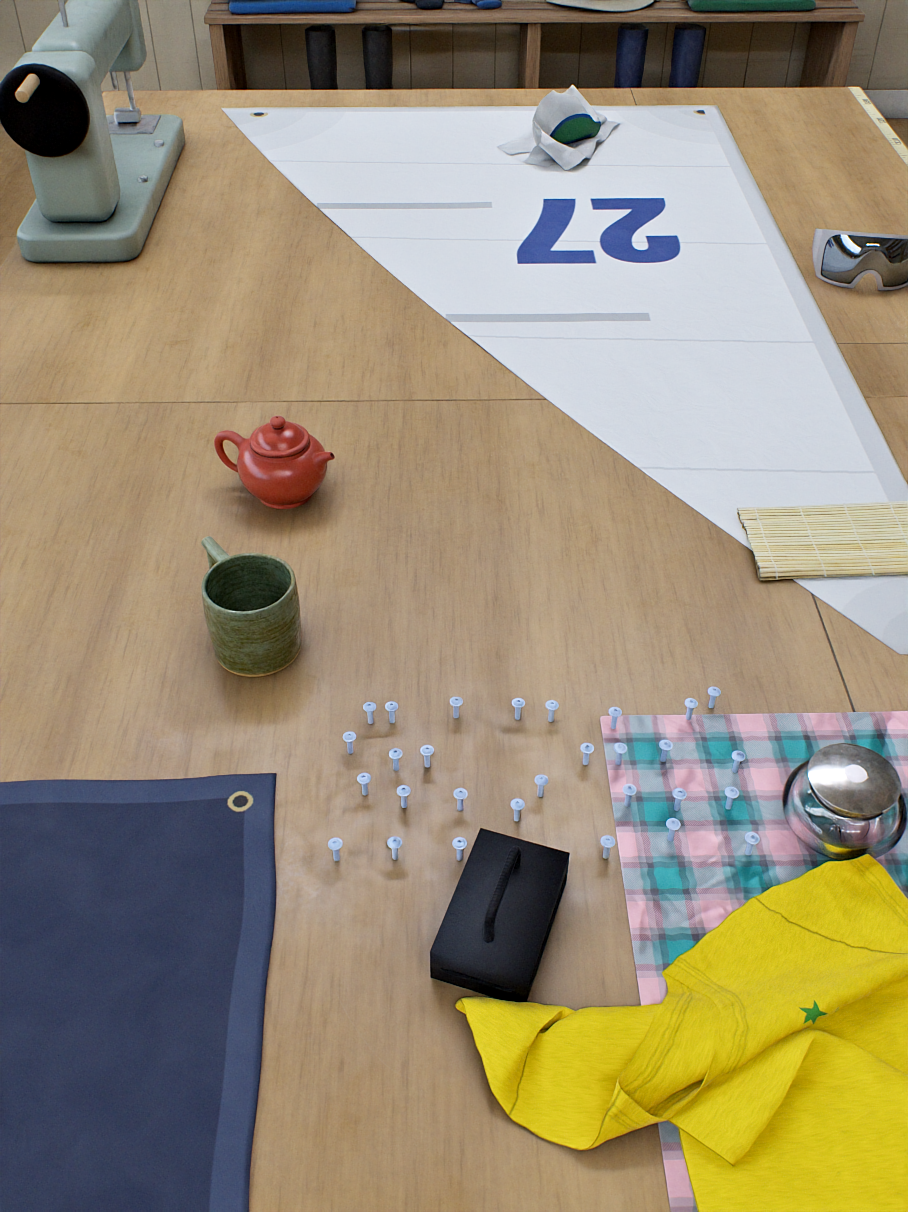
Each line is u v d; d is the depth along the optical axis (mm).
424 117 2226
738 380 1537
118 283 1736
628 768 1054
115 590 1232
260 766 1057
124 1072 845
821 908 944
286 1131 816
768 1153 802
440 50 3763
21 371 1554
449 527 1311
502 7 3419
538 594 1228
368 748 1072
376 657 1159
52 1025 872
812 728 1090
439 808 1022
